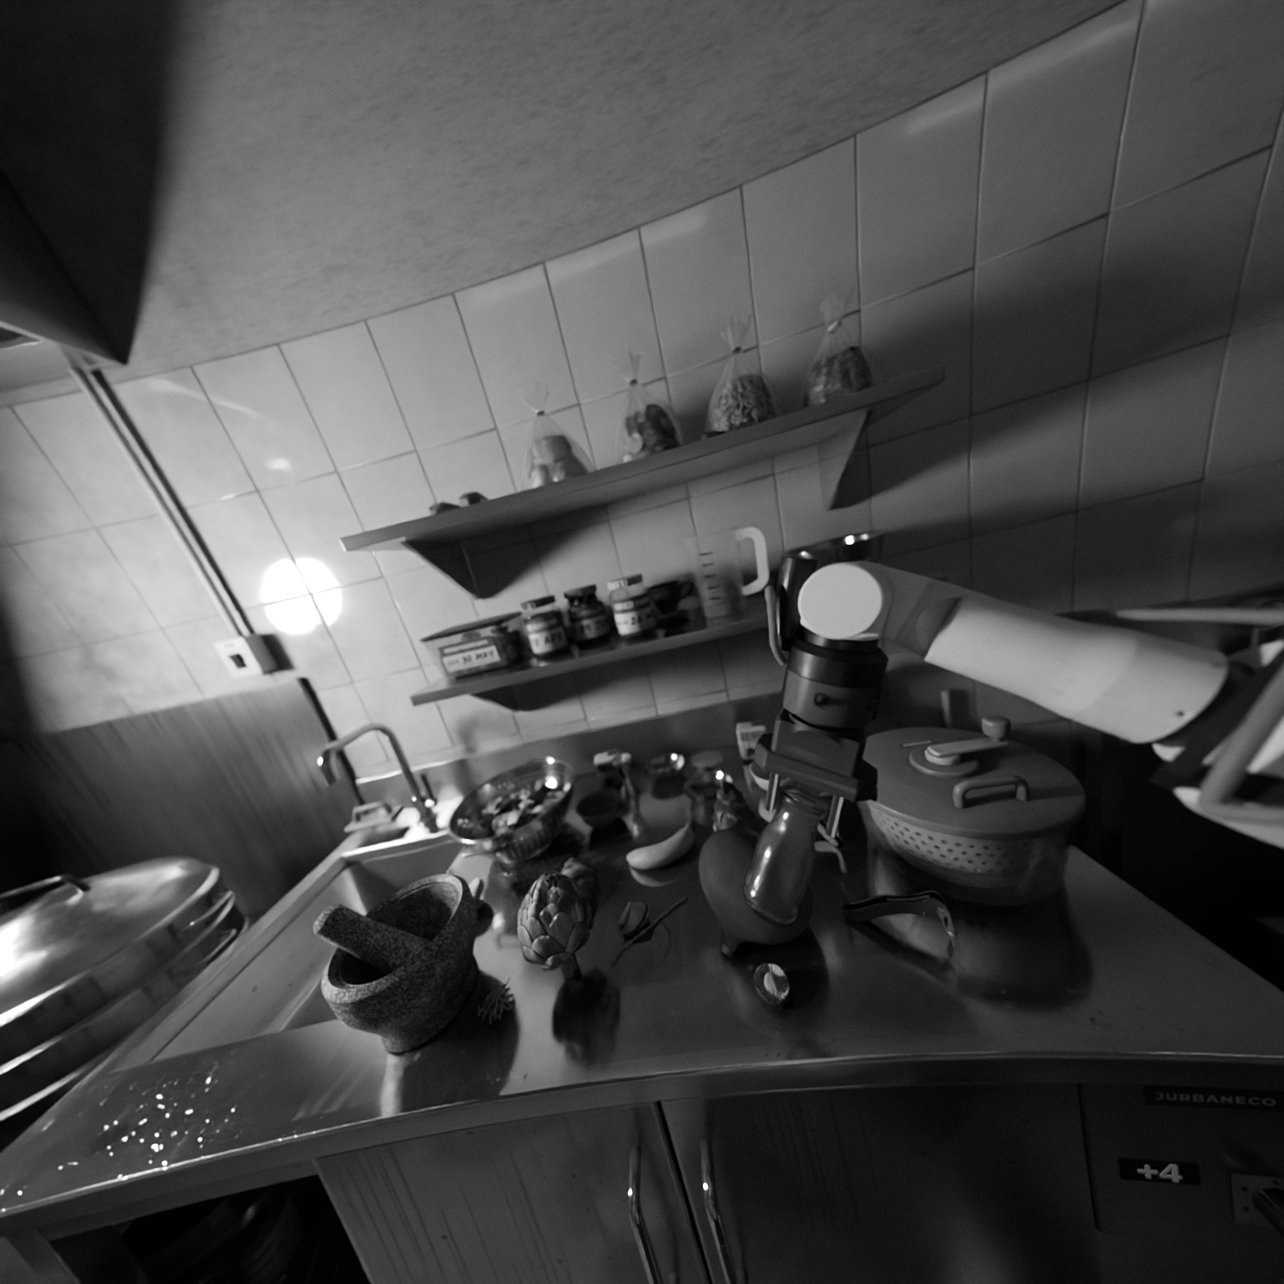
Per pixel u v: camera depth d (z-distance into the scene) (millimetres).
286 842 1263
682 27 765
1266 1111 438
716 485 946
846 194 806
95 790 1237
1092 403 875
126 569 1079
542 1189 537
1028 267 823
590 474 704
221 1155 534
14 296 835
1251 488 906
